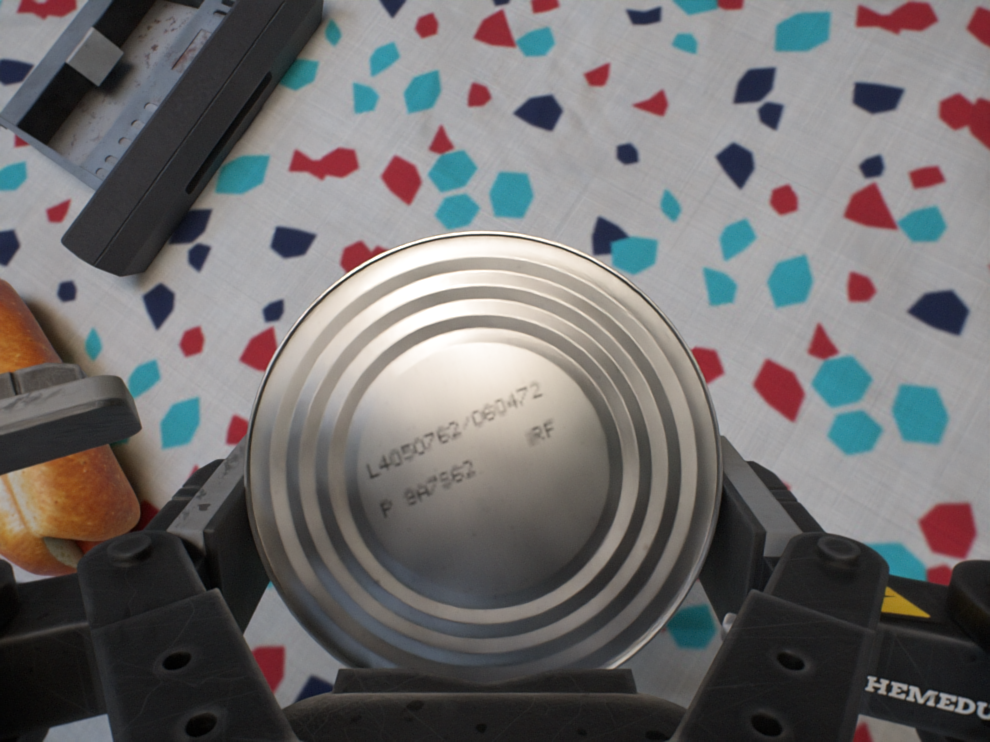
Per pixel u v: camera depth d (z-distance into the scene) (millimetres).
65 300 343
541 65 344
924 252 299
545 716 66
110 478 284
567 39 346
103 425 140
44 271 348
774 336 298
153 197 319
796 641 68
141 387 326
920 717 87
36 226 355
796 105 323
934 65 320
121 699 60
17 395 132
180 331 331
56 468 269
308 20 352
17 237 355
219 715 58
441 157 338
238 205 345
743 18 338
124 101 362
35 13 390
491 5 357
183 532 97
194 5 369
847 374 290
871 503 277
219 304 332
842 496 279
